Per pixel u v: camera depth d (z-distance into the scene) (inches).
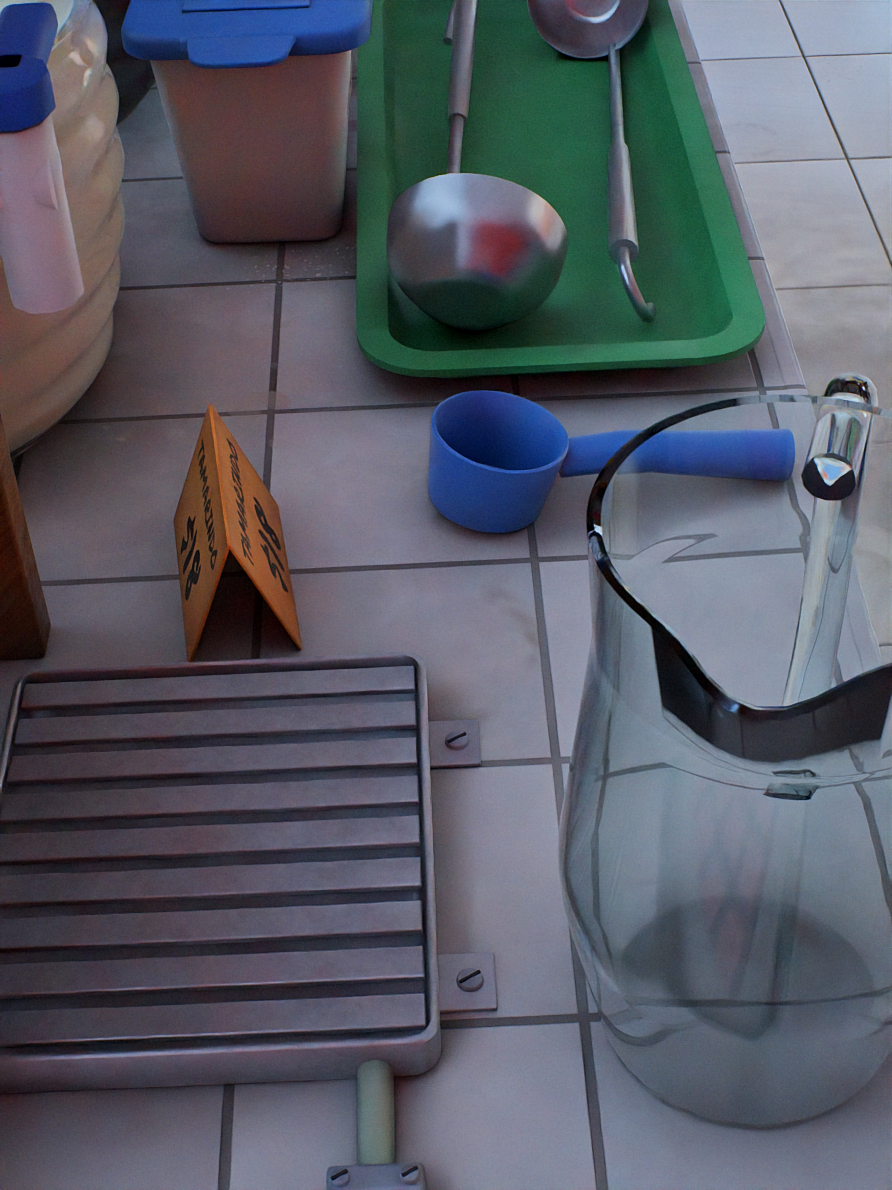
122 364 33.22
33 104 16.43
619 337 33.09
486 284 31.44
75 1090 21.69
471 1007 22.34
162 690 25.73
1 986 21.96
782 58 113.71
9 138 16.58
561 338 33.13
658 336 33.08
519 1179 20.62
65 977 22.04
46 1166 20.93
